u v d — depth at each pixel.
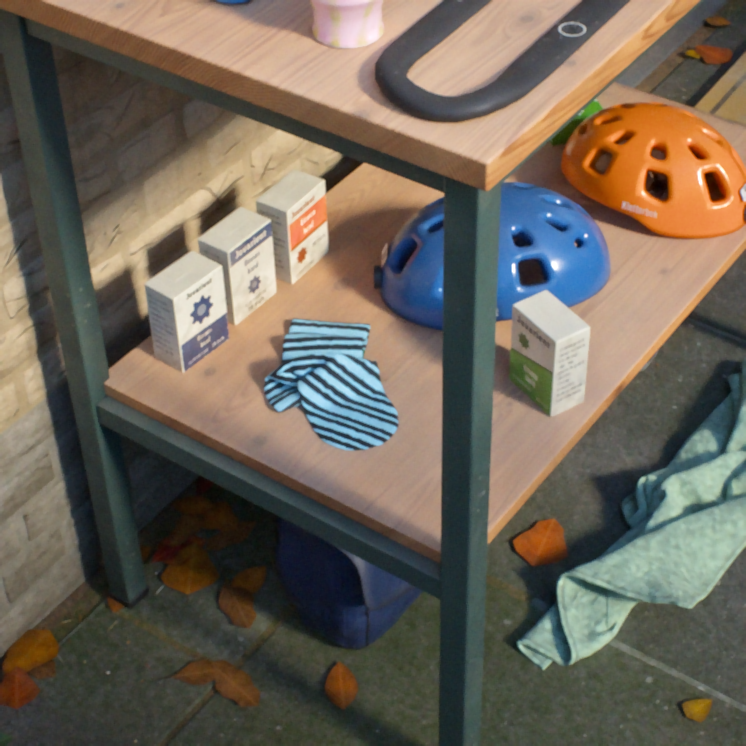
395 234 1.944
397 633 1.940
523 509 2.091
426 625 1.949
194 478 2.139
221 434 1.685
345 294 1.858
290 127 1.310
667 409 2.230
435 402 1.716
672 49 2.955
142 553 2.038
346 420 1.692
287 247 1.839
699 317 2.378
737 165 1.918
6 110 1.575
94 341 1.707
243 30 1.323
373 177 2.036
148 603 1.983
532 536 2.049
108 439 1.798
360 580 1.742
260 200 1.821
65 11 1.360
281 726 1.841
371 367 1.714
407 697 1.868
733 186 1.907
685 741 1.815
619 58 1.298
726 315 2.381
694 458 2.128
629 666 1.896
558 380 1.663
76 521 1.943
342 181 2.031
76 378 1.734
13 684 1.887
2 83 1.560
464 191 1.227
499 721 1.841
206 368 1.765
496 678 1.887
